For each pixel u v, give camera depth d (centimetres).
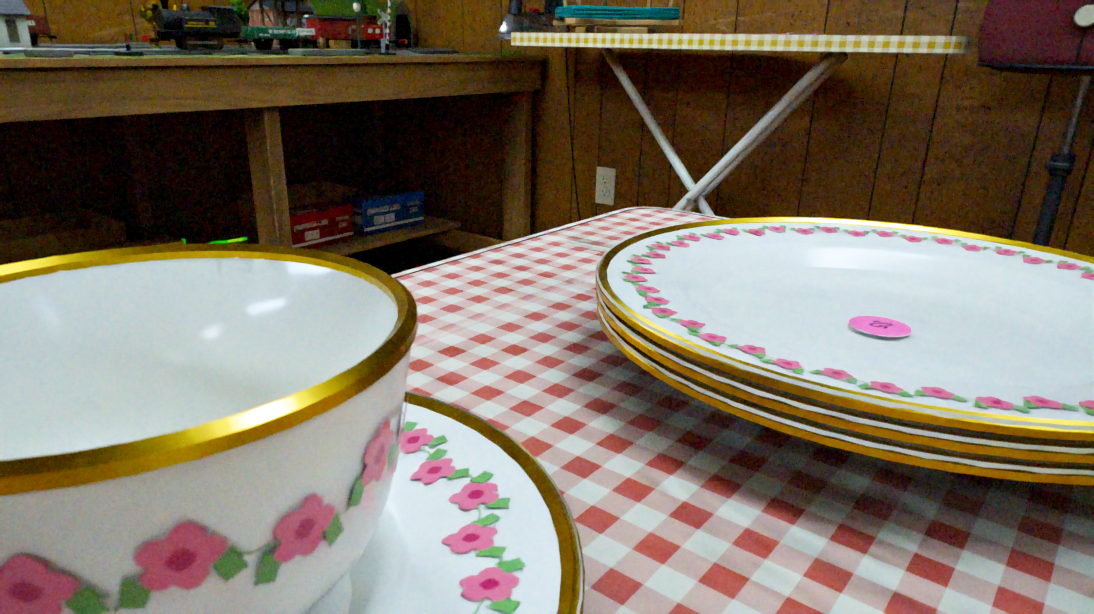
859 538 16.8
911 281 29.8
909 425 16.6
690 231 32.1
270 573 9.6
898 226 33.2
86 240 197.7
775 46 151.9
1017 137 161.4
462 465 16.2
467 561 13.3
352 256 302.2
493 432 17.1
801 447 20.6
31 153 208.6
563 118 235.6
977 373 21.5
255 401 15.9
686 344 19.5
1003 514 17.8
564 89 232.5
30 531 7.9
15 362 13.9
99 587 8.5
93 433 14.9
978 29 160.8
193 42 161.3
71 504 7.8
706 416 22.2
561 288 33.4
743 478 19.1
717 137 204.6
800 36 149.6
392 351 10.5
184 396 15.8
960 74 164.9
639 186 224.4
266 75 162.6
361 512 11.1
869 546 16.6
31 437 14.1
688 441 20.8
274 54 176.3
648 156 219.8
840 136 184.2
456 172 272.1
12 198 207.6
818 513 17.7
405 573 13.2
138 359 15.3
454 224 268.8
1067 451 15.9
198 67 150.9
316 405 9.1
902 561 16.1
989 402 17.0
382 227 254.6
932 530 17.2
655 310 22.4
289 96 168.0
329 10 250.1
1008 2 129.1
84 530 8.0
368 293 14.0
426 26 262.7
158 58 143.7
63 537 8.0
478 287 33.4
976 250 30.2
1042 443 16.0
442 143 272.8
